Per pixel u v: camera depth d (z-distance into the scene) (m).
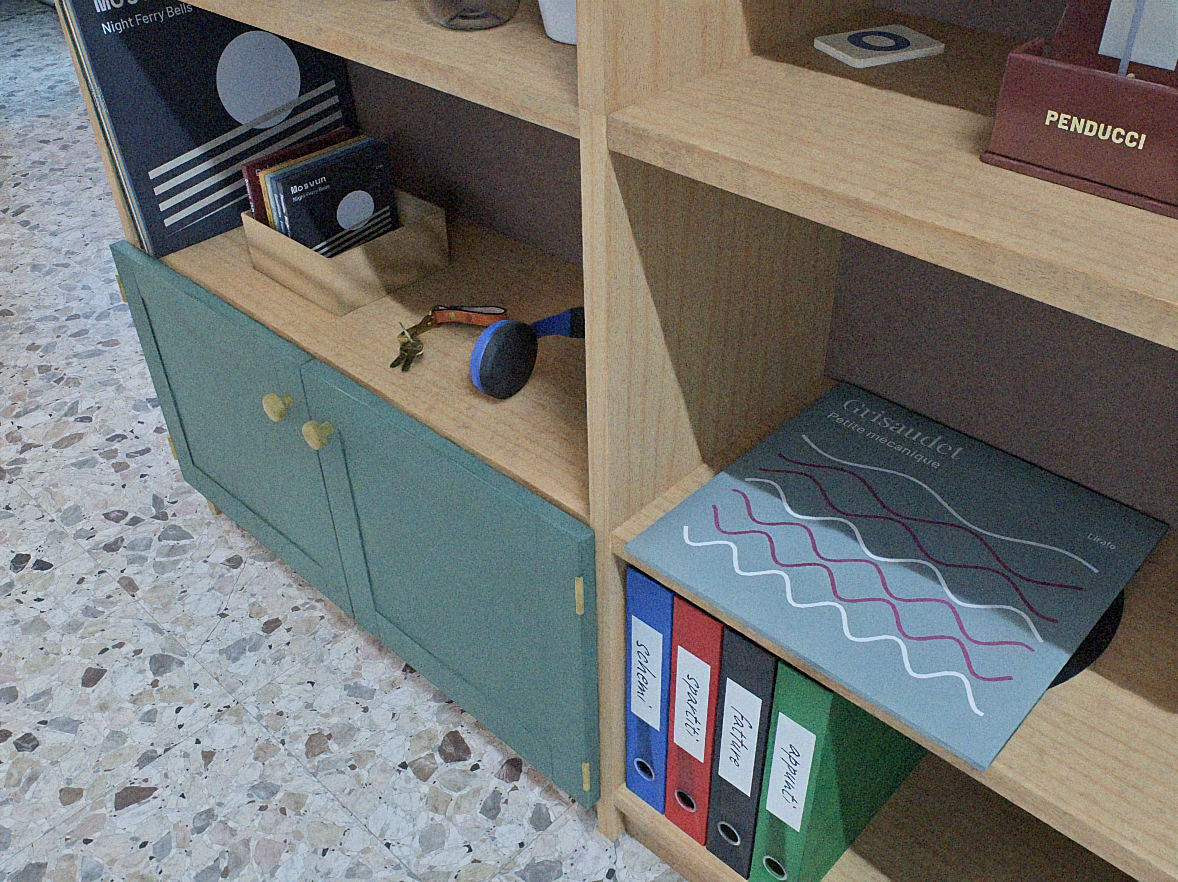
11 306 2.102
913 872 1.033
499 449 0.980
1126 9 0.554
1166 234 0.537
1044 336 0.880
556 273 1.237
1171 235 0.536
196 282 1.250
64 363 1.936
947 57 0.752
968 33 0.794
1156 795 0.684
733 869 1.038
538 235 1.273
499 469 0.967
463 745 1.268
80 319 2.058
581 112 0.686
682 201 0.772
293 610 1.445
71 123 2.870
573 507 0.915
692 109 0.680
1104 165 0.563
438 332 1.140
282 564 1.516
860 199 0.575
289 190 1.149
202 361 1.292
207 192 1.300
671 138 0.646
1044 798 0.685
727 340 0.900
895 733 1.002
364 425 1.059
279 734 1.285
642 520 0.900
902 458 0.949
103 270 2.212
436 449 0.987
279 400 1.136
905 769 1.097
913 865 1.039
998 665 0.763
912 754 1.092
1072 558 0.847
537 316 1.163
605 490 0.863
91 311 2.081
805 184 0.594
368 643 1.397
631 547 0.866
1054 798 0.684
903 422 0.991
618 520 0.891
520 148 1.224
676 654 0.931
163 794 1.221
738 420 0.974
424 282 1.226
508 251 1.282
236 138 1.304
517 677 1.090
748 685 0.878
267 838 1.175
